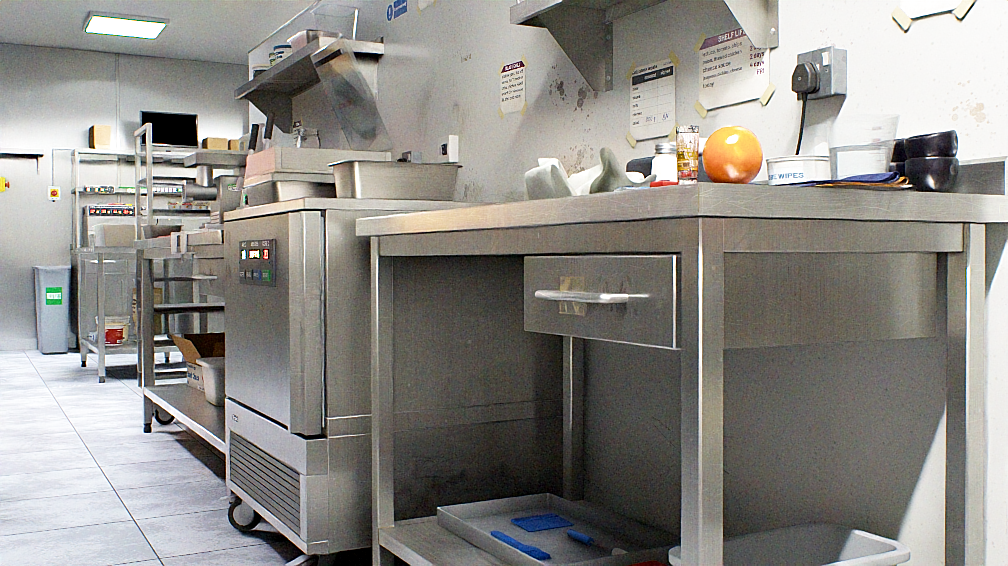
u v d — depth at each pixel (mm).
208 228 3515
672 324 1292
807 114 1859
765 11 1937
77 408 5399
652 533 2185
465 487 2464
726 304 1324
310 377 2272
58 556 2698
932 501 1629
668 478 2243
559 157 2635
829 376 1820
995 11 1518
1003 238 1511
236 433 2859
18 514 3146
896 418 1690
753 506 2001
